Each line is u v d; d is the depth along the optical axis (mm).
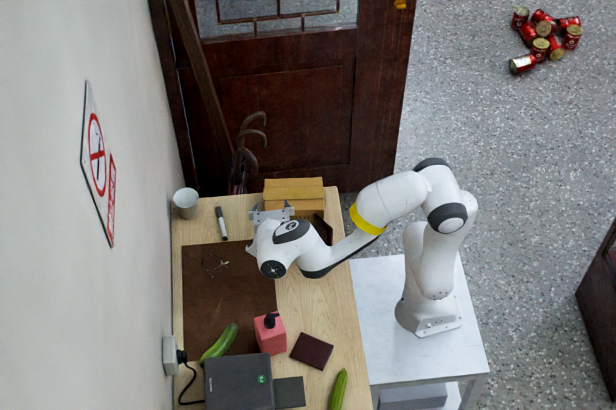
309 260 2204
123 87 1984
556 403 3223
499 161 3938
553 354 3346
